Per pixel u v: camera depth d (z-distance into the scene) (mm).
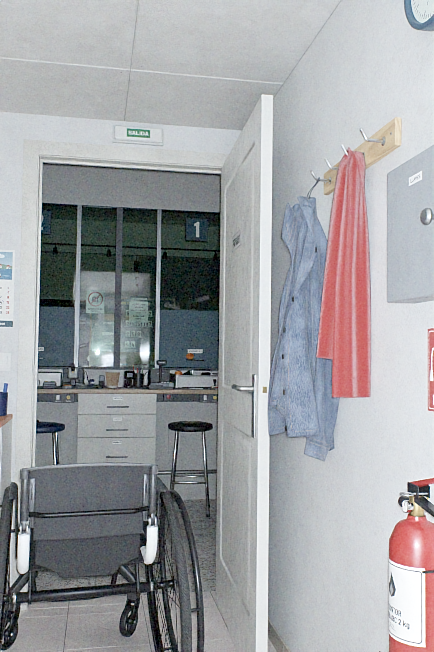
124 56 2359
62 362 4909
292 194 2434
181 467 5055
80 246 4962
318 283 1893
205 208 5163
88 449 4395
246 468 2346
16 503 1992
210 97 2723
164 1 1988
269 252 2187
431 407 1388
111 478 2044
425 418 1418
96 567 2047
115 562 2063
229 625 2622
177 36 2205
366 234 1692
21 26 2153
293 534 2333
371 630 1668
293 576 2323
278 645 2453
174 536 1966
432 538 1265
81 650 2469
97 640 2556
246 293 2411
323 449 1868
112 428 4430
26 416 2880
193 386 4712
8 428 2738
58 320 4916
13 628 2481
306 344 1885
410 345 1492
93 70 2479
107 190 5027
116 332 5006
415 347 1469
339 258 1696
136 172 5074
